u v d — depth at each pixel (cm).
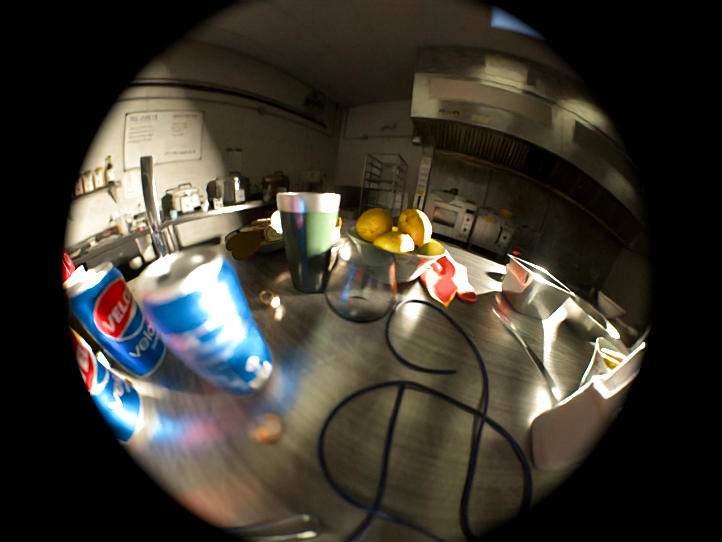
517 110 44.3
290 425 7.2
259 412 7.4
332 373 12.3
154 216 10.4
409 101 163.2
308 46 53.3
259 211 190.9
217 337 5.3
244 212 169.8
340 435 7.3
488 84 44.8
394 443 6.8
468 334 17.7
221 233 149.2
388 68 94.5
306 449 5.8
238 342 6.7
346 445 6.6
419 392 10.9
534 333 16.3
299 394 9.8
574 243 98.3
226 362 5.8
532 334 16.2
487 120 67.7
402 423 8.3
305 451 5.7
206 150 87.2
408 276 25.1
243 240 25.8
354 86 144.0
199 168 90.9
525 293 19.8
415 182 231.4
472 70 43.1
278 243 30.3
